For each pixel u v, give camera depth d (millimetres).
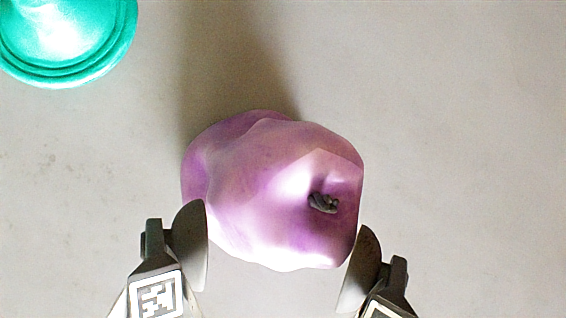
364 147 276
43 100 225
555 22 323
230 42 253
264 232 145
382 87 279
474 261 299
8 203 220
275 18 260
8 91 220
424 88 288
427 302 289
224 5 252
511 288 309
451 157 293
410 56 285
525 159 312
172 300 128
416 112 286
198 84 248
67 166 229
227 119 238
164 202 243
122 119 237
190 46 247
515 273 310
